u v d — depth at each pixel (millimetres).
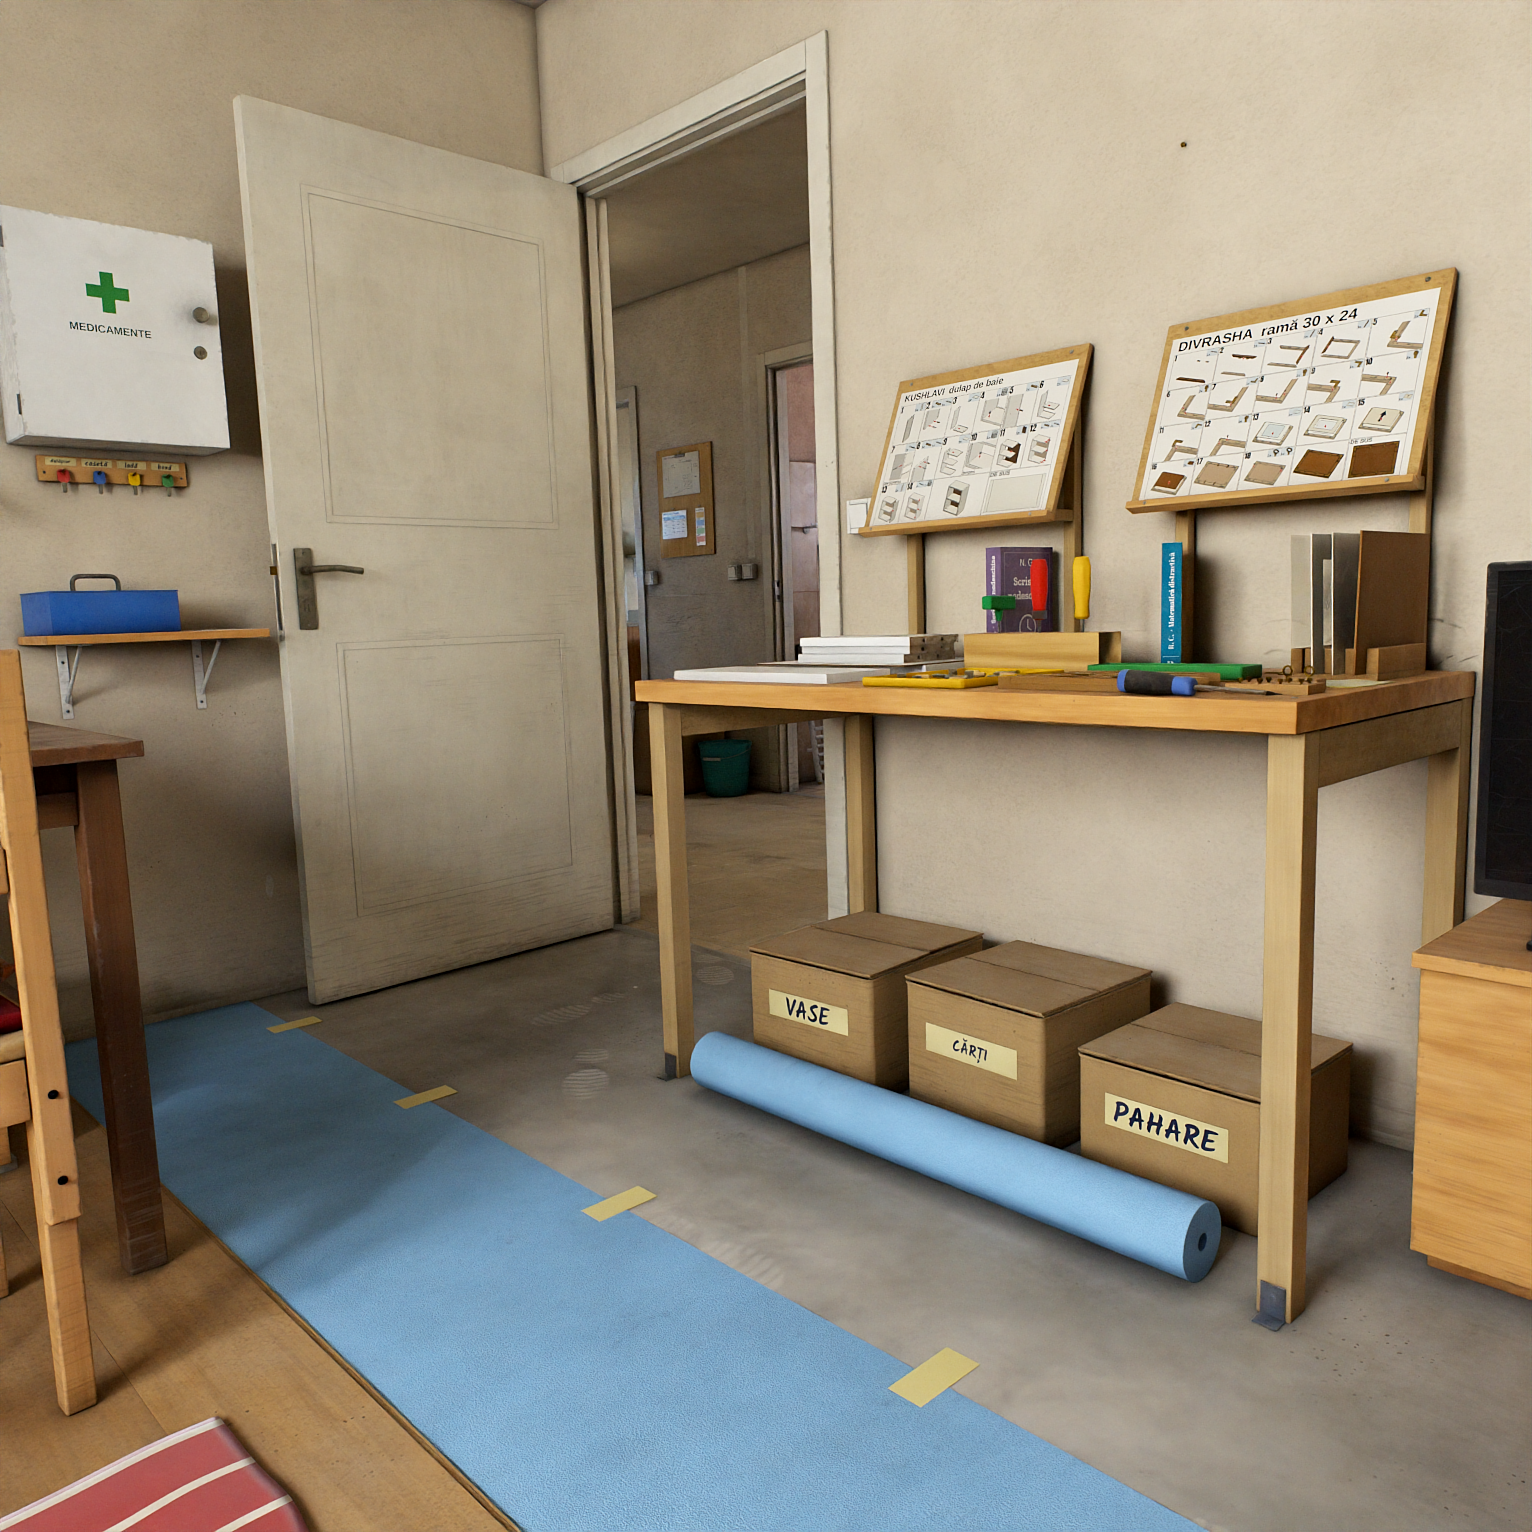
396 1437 1347
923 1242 1740
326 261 2783
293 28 2882
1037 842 2432
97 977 1648
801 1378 1438
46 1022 1335
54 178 2568
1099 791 2316
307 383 2771
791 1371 1452
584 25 3172
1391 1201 1813
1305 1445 1300
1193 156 2047
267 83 2851
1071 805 2364
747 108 2797
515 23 3280
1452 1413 1343
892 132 2494
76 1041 2709
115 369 2536
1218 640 2111
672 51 2941
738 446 6000
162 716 2791
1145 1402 1378
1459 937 1591
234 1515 1224
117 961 1657
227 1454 1315
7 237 2388
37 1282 1693
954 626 2521
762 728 6105
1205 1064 1819
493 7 3232
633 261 5711
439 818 3088
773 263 5689
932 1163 1880
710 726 2373
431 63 3124
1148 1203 1635
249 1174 2022
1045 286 2278
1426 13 1774
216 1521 1217
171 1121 2251
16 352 2412
